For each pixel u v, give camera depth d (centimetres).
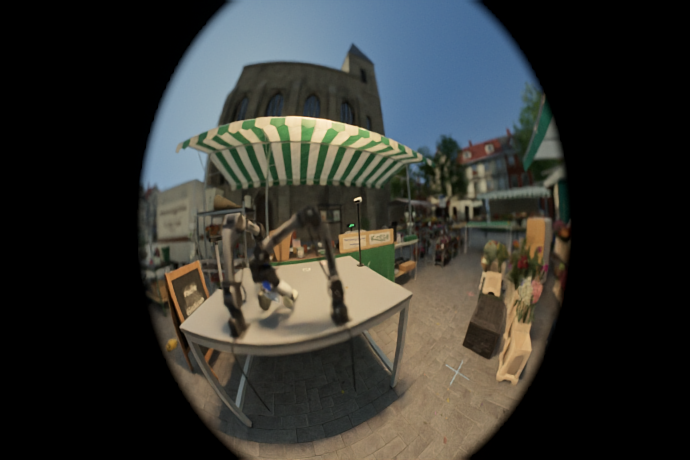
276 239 42.7
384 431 30.5
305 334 38.9
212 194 98.7
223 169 141.5
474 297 131.7
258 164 179.1
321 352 107.1
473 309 110.9
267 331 35.3
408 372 74.7
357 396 61.2
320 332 40.9
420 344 101.7
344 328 43.8
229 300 27.6
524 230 274.3
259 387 46.8
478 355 50.7
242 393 26.0
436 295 180.8
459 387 37.4
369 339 102.8
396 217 1337.1
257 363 69.4
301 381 69.4
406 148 170.2
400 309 59.3
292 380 67.7
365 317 49.5
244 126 75.2
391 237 197.1
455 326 103.1
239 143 116.9
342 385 71.6
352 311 54.2
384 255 188.3
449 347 81.0
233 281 31.6
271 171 213.0
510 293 70.9
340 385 71.6
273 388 52.8
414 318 145.3
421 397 47.7
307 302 60.6
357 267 113.1
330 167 252.7
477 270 204.2
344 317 45.6
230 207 113.1
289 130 127.4
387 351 104.8
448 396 36.6
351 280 87.8
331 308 48.2
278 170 218.5
